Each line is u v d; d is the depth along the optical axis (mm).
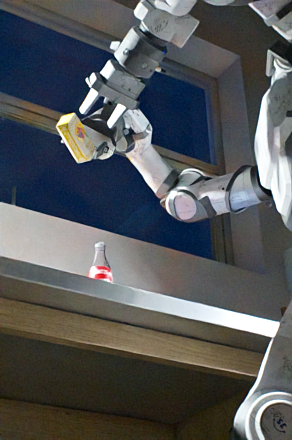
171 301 1614
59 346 1729
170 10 1536
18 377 1890
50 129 2805
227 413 2058
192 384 1971
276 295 2784
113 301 1539
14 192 2530
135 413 2162
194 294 2581
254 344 1753
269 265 2834
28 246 2319
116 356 1791
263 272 2814
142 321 1626
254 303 2709
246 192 1923
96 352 1766
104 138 1791
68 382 1931
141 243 2557
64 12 3069
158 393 2022
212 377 1931
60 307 1555
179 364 1674
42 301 1529
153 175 1993
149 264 2536
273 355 1391
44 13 3031
